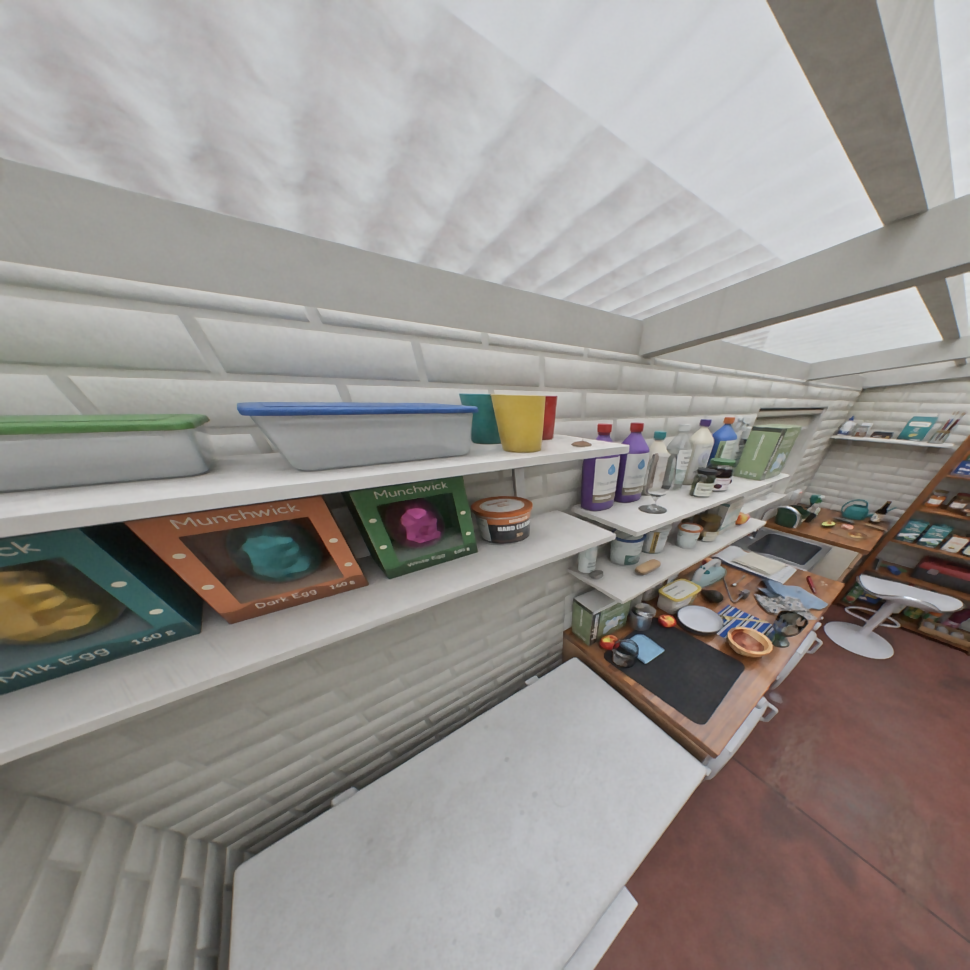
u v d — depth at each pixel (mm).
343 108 275
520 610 934
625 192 1886
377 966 506
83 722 267
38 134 273
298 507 362
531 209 1633
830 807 1281
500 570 511
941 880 1091
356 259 375
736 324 566
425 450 443
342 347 401
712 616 1244
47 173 248
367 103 267
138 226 282
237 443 385
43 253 262
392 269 399
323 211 394
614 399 743
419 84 256
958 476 1796
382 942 528
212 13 913
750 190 398
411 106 272
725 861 1124
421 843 645
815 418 1910
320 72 249
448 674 873
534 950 524
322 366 399
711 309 585
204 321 325
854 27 196
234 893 577
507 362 542
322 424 430
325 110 277
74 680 304
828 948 950
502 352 530
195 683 304
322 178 1177
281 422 401
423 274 420
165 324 312
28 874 392
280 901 568
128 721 459
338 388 421
